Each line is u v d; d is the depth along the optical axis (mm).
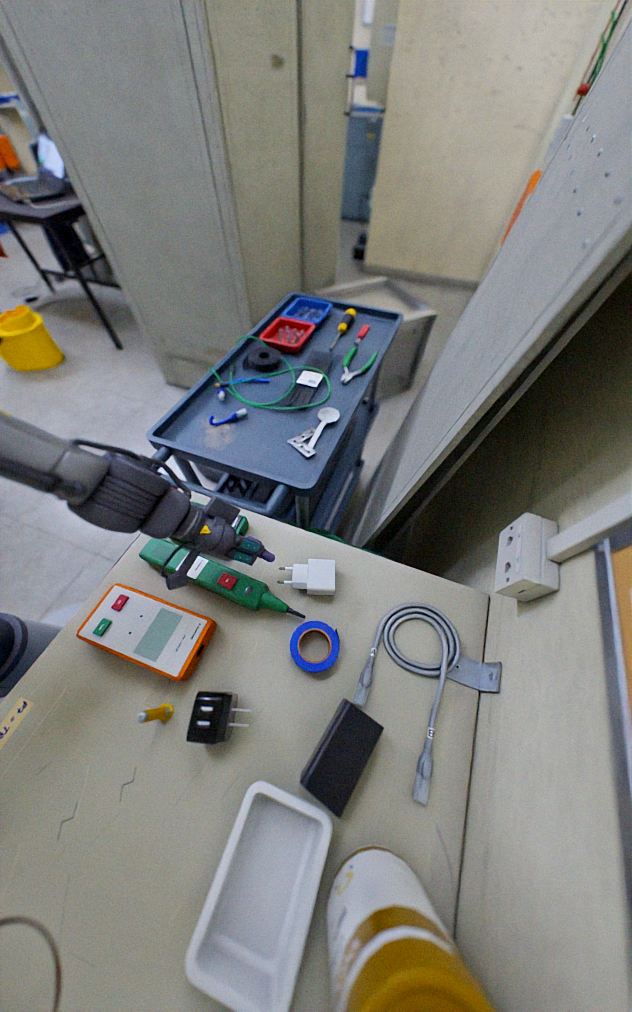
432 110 2033
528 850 218
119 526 264
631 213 171
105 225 1259
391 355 1702
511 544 335
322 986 239
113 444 1669
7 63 1709
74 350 2156
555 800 212
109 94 924
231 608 395
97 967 242
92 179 1134
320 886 267
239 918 255
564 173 363
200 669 357
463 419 318
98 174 1113
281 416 638
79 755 313
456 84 1920
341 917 218
